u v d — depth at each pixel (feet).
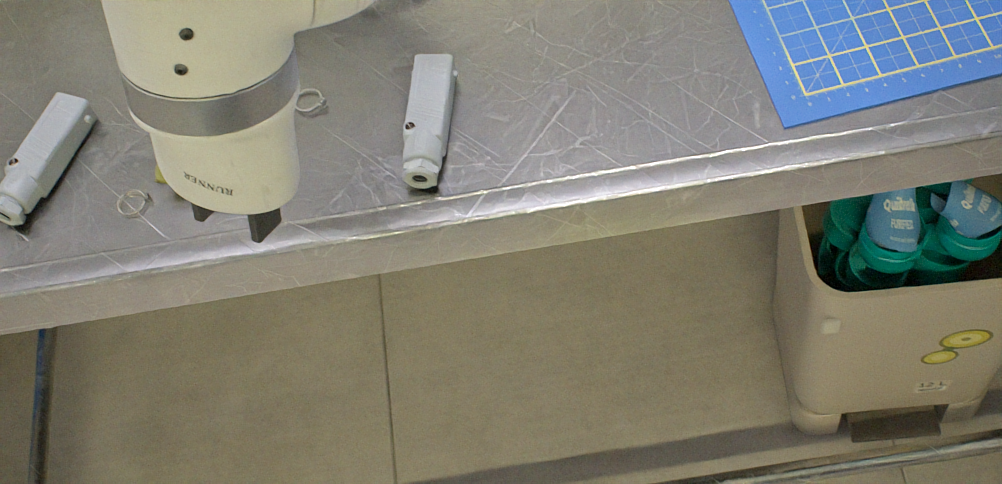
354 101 2.869
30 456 4.915
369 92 2.878
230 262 2.661
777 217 5.635
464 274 5.652
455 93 2.853
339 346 5.534
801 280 4.338
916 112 2.706
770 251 5.552
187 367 5.558
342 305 5.636
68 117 2.836
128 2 1.698
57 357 5.651
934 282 4.261
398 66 2.908
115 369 5.590
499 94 2.839
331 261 2.708
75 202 2.804
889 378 4.638
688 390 5.263
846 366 4.513
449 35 2.940
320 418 5.370
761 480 4.529
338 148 2.807
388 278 5.682
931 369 4.585
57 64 3.013
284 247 2.658
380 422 5.332
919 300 4.064
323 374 5.473
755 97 2.766
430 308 5.583
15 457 5.424
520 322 5.503
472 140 2.783
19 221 2.751
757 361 5.297
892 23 2.822
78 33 3.057
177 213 2.762
